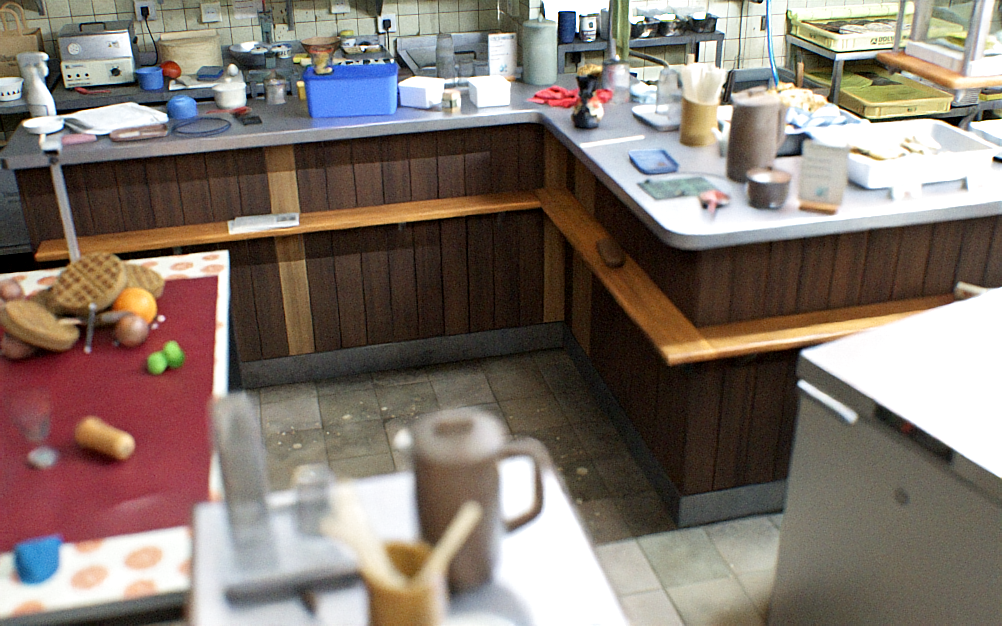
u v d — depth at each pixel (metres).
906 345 2.112
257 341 3.490
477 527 1.264
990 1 2.673
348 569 1.337
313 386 3.568
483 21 4.951
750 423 2.722
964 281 2.676
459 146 3.350
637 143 2.870
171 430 2.036
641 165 2.689
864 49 4.365
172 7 4.594
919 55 2.962
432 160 3.351
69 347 2.344
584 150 2.824
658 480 2.934
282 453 3.199
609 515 2.884
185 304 2.559
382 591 1.126
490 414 3.377
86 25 4.370
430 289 3.557
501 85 3.220
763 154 2.513
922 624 1.957
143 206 3.194
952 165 2.496
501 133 3.364
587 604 1.279
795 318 2.571
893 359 2.061
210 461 1.936
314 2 4.730
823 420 2.088
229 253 3.328
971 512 1.787
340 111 3.178
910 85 4.553
